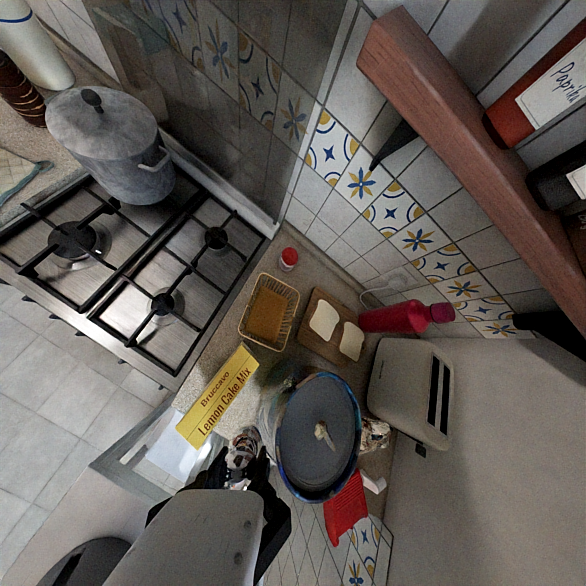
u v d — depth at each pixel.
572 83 0.102
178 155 0.469
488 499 0.318
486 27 0.148
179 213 0.471
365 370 0.555
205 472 0.164
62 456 0.790
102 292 0.365
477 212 0.259
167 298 0.393
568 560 0.228
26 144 0.370
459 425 0.416
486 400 0.394
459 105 0.125
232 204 0.518
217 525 0.103
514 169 0.148
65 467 0.784
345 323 0.536
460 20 0.153
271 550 0.105
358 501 0.405
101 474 0.349
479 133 0.126
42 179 0.365
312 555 0.566
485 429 0.371
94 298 0.354
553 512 0.255
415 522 0.394
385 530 0.432
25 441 0.757
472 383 0.434
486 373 0.418
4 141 0.356
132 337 0.338
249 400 0.411
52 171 0.377
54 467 0.771
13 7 0.317
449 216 0.286
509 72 0.159
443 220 0.296
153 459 0.748
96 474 0.345
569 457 0.266
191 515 0.110
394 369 0.472
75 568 0.294
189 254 0.460
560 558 0.233
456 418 0.428
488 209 0.138
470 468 0.361
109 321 0.360
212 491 0.132
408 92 0.115
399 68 0.109
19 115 0.379
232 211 0.530
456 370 0.482
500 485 0.314
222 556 0.087
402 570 0.370
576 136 0.163
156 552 0.089
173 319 0.405
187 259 0.455
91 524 0.324
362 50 0.111
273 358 0.459
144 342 0.374
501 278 0.313
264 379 0.437
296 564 0.598
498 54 0.155
